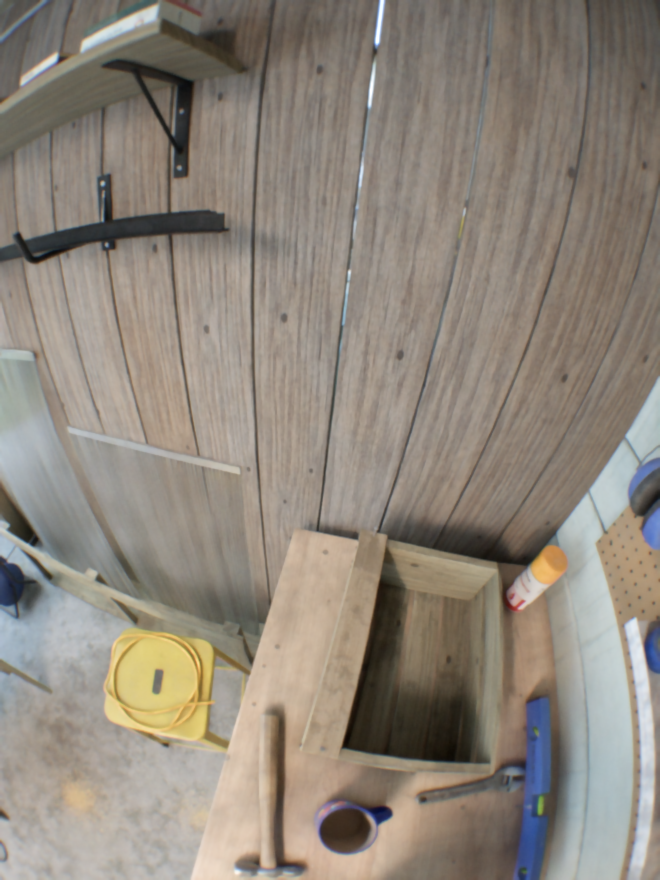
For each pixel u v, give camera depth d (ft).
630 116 0.612
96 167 1.201
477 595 2.066
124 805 2.254
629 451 1.636
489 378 1.687
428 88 0.864
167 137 1.115
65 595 4.380
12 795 1.559
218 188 1.293
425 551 1.964
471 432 1.921
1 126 0.578
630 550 1.385
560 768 1.210
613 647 1.327
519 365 1.627
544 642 1.924
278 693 1.660
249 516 2.830
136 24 0.423
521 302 1.398
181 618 3.127
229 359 1.906
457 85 0.824
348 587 1.723
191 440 2.385
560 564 1.781
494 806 1.100
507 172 1.036
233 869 0.793
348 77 0.885
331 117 1.026
